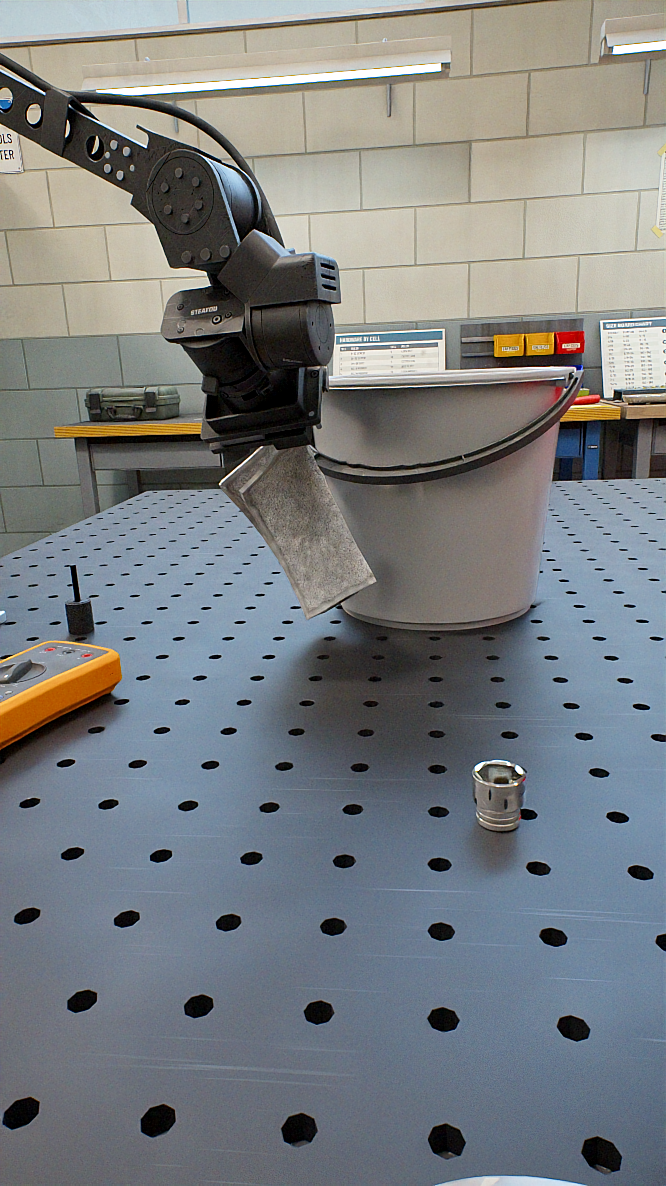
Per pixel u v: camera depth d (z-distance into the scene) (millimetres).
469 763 529
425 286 3117
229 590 965
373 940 372
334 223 3088
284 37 2938
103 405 2957
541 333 3066
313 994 342
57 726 611
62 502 3510
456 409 708
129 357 3307
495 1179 153
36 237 3215
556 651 722
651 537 1147
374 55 2633
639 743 547
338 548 743
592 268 3041
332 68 2626
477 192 3010
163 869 431
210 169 545
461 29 2876
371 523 771
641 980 343
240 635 800
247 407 645
